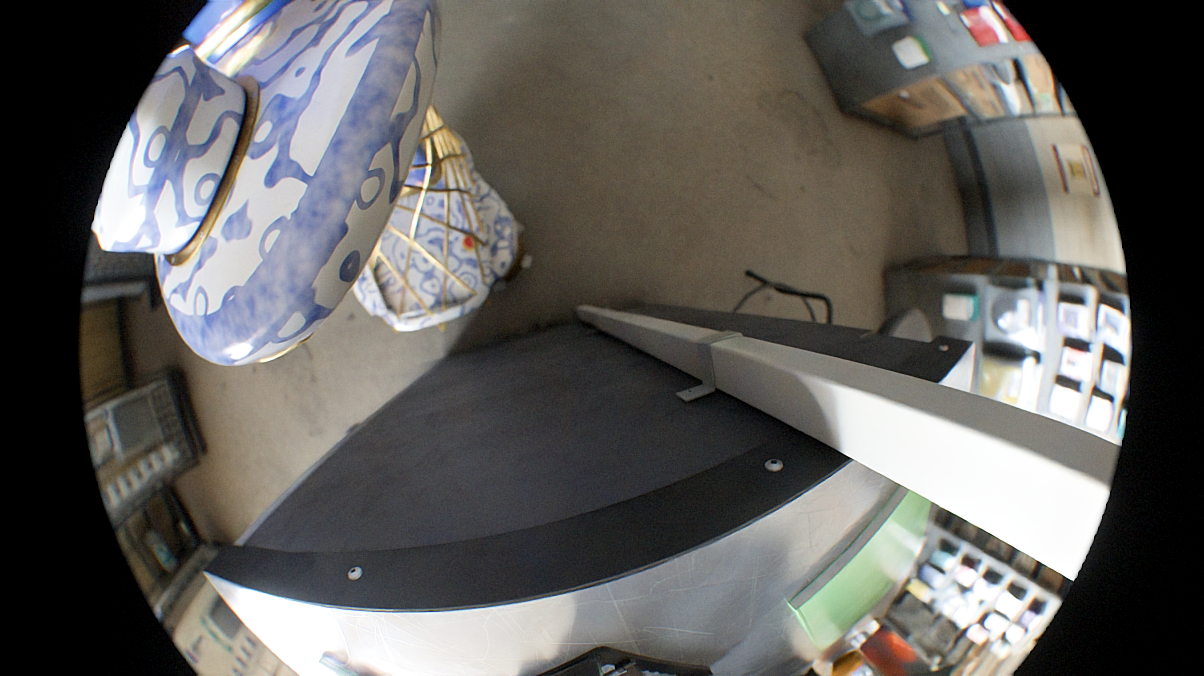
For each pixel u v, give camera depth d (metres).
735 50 1.053
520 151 0.968
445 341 1.013
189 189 0.056
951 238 1.672
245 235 0.104
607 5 0.903
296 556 0.116
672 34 0.986
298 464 0.919
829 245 1.295
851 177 1.287
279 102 0.090
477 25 0.817
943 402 0.081
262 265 0.113
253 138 0.089
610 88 0.988
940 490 0.072
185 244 0.076
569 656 0.116
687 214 1.124
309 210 0.118
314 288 0.140
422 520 0.172
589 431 0.264
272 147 0.098
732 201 1.155
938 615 1.492
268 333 0.128
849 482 0.136
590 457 0.222
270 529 0.143
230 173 0.086
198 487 0.701
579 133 0.998
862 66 0.899
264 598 0.073
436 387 0.572
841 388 0.130
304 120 0.102
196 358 0.691
